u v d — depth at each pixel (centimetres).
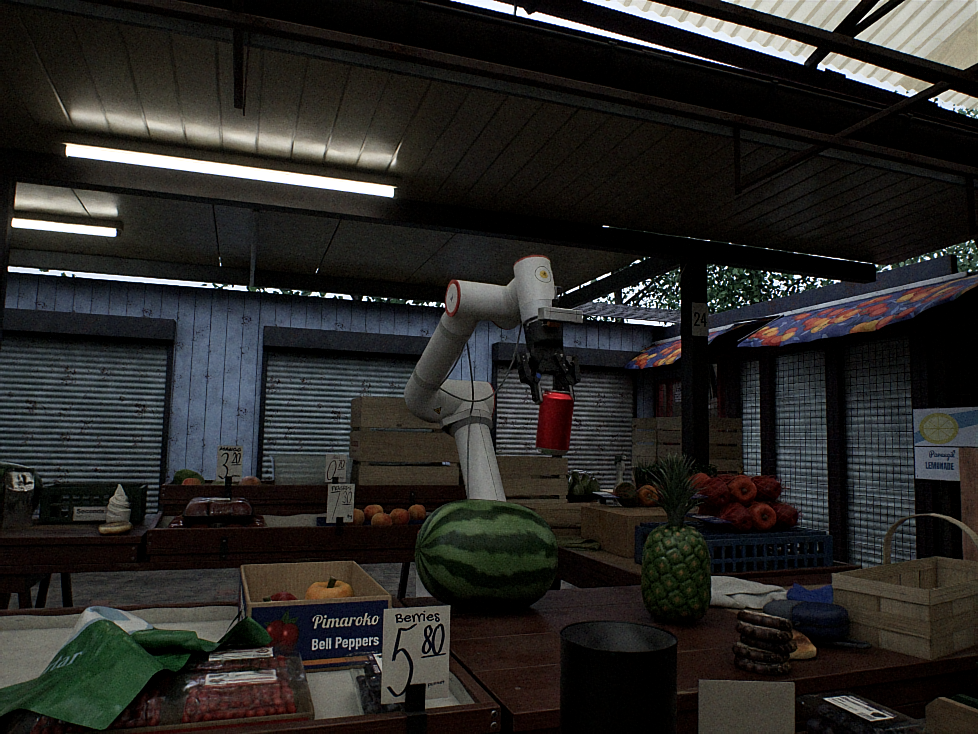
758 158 264.1
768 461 640.5
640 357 789.8
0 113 232.8
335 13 189.1
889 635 104.5
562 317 135.4
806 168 272.3
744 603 130.8
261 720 71.7
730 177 282.1
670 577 116.7
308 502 250.7
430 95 221.6
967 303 467.2
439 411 176.2
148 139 253.3
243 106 184.1
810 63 265.2
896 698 97.6
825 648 105.0
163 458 643.9
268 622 94.2
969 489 359.0
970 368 495.6
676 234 352.8
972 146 266.2
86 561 200.8
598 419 797.0
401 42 203.5
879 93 282.1
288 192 292.9
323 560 222.6
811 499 600.6
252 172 267.5
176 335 663.4
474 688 83.1
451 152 262.4
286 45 192.3
